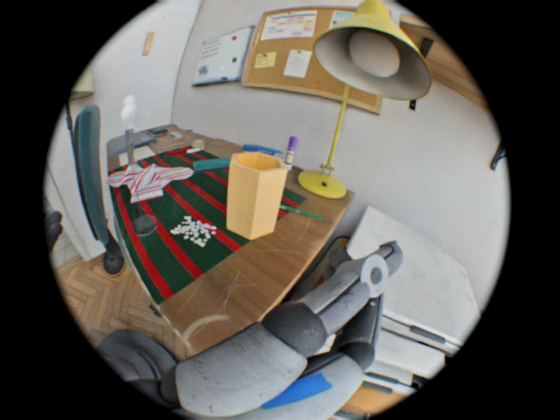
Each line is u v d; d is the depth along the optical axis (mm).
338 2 209
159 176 320
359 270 60
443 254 269
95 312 359
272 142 587
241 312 153
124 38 273
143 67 509
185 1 339
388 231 318
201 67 626
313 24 301
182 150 475
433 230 356
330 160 411
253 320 148
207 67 606
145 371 235
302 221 308
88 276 495
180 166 405
